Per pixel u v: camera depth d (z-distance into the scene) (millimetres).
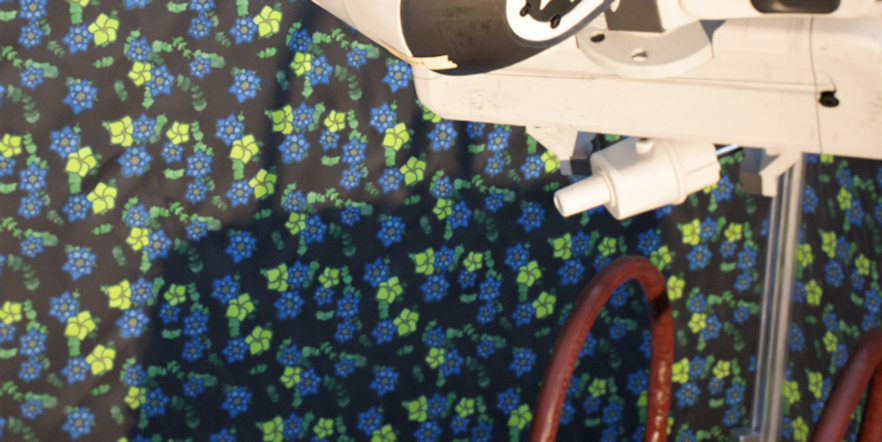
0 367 1183
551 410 751
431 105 738
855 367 721
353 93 1243
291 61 1220
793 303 1409
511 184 1308
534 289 1335
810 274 1388
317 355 1274
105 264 1197
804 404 1402
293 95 1226
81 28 1158
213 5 1190
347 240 1265
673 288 1385
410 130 1267
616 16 621
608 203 744
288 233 1246
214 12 1191
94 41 1163
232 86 1207
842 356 1355
